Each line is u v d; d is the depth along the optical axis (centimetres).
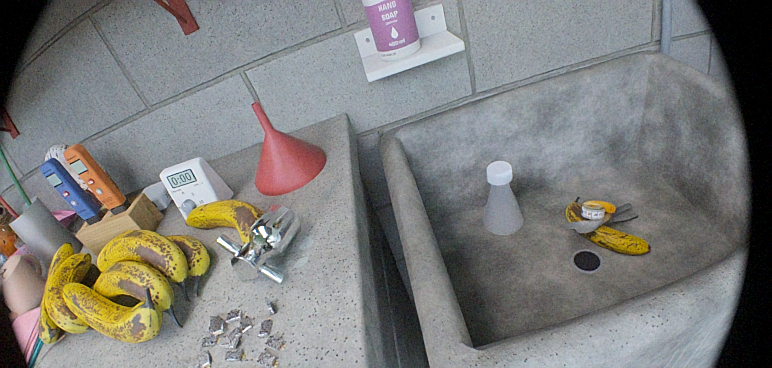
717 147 47.9
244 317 31.8
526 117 64.3
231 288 36.2
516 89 63.1
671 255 52.9
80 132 61.5
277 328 30.2
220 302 35.0
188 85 59.1
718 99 44.4
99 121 60.8
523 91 62.1
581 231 56.5
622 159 72.8
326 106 64.4
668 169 62.6
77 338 37.6
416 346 80.7
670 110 57.3
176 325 33.4
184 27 52.4
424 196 73.8
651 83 60.2
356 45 58.2
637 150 71.1
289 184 47.4
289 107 63.8
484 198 75.8
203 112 62.5
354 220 38.9
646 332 25.5
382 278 60.0
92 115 59.9
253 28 54.7
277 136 48.0
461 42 49.5
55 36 49.9
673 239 54.9
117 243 37.6
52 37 49.8
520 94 62.2
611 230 57.4
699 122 50.7
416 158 67.6
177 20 51.6
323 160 50.7
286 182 47.5
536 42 60.3
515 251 65.2
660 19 58.2
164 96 59.7
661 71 56.4
